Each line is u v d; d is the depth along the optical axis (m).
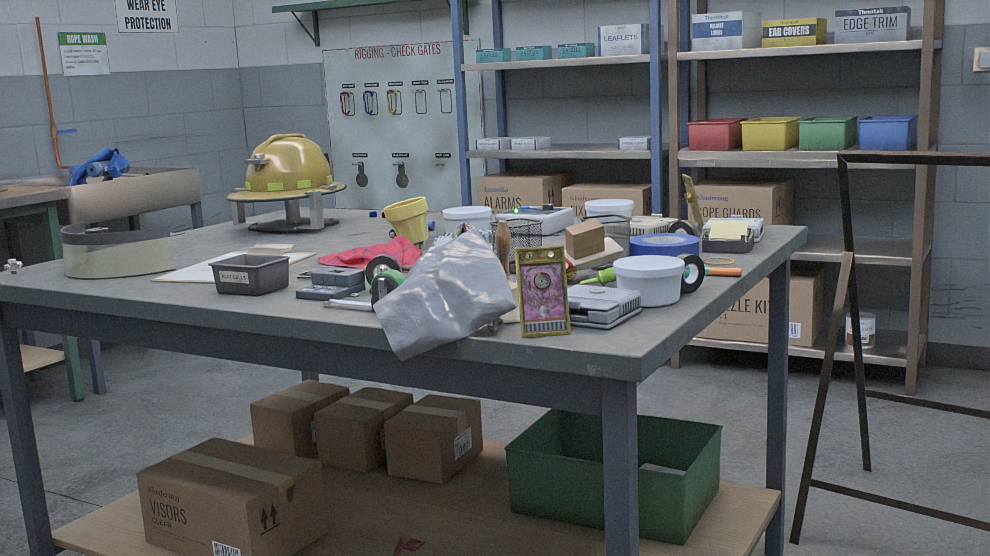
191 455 2.249
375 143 4.868
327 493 2.423
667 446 2.377
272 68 5.132
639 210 3.872
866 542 2.435
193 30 4.947
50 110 4.200
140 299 1.805
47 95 4.185
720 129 3.616
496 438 3.253
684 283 1.630
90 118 4.442
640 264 1.561
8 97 4.076
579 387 1.394
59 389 4.023
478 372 1.479
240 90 5.270
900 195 3.690
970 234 3.595
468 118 4.561
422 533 2.187
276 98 5.164
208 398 3.814
